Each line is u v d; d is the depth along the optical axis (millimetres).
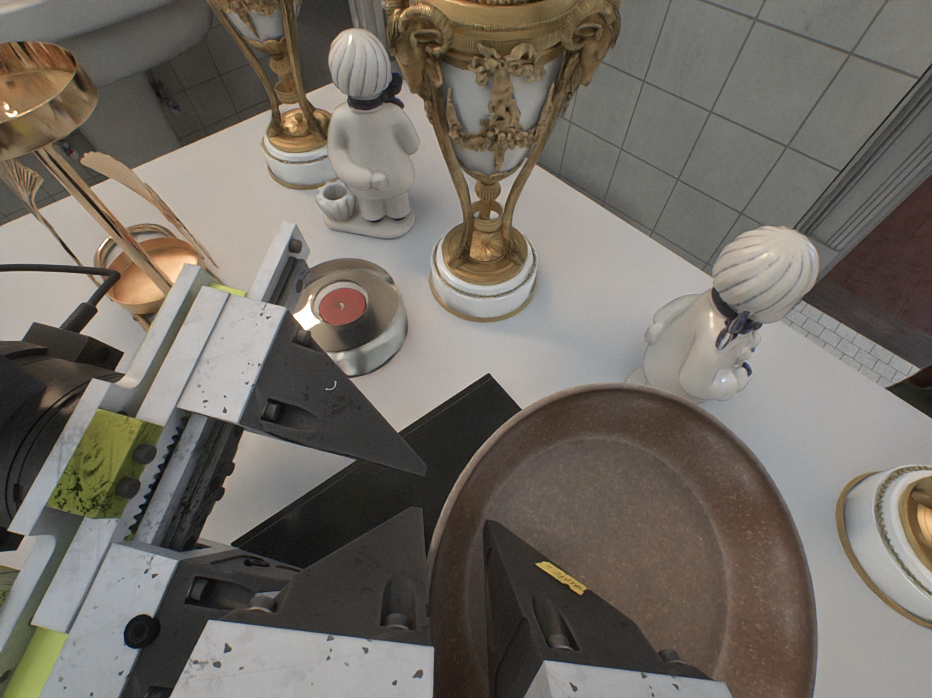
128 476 128
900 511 276
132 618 122
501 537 143
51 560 127
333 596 96
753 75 542
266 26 371
